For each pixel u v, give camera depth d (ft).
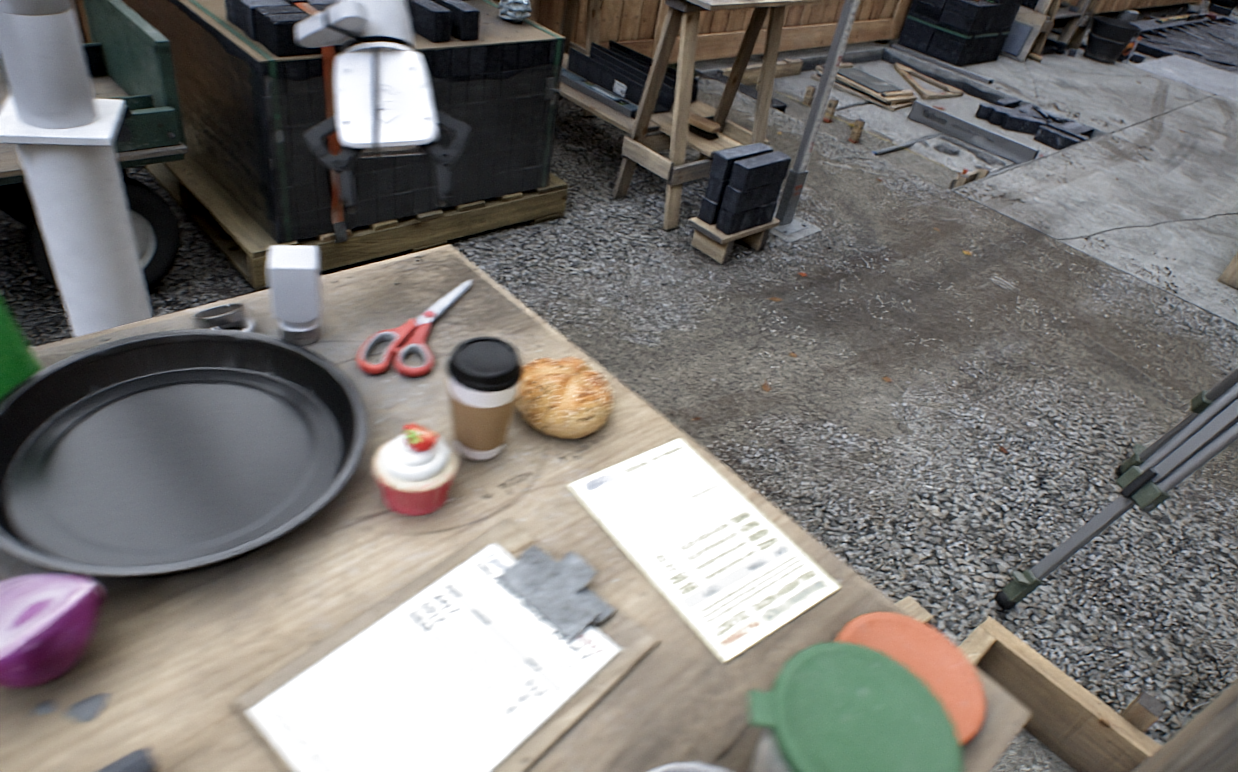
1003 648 4.887
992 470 6.978
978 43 18.523
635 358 7.413
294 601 1.980
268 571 2.035
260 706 1.742
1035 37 19.696
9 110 3.569
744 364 7.620
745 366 7.596
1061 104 17.362
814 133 9.509
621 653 1.999
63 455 2.209
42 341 6.318
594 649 1.987
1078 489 6.966
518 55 7.838
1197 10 33.855
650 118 9.412
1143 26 27.585
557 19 12.325
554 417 2.532
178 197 8.228
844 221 10.619
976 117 16.481
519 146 8.459
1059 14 20.529
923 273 9.773
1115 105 18.075
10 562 1.938
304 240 7.419
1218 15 33.486
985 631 4.923
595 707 1.888
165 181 8.439
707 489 2.519
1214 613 6.050
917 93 17.205
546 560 2.168
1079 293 10.042
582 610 2.049
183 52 7.394
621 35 13.369
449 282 3.227
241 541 2.086
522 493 2.388
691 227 9.777
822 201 11.019
